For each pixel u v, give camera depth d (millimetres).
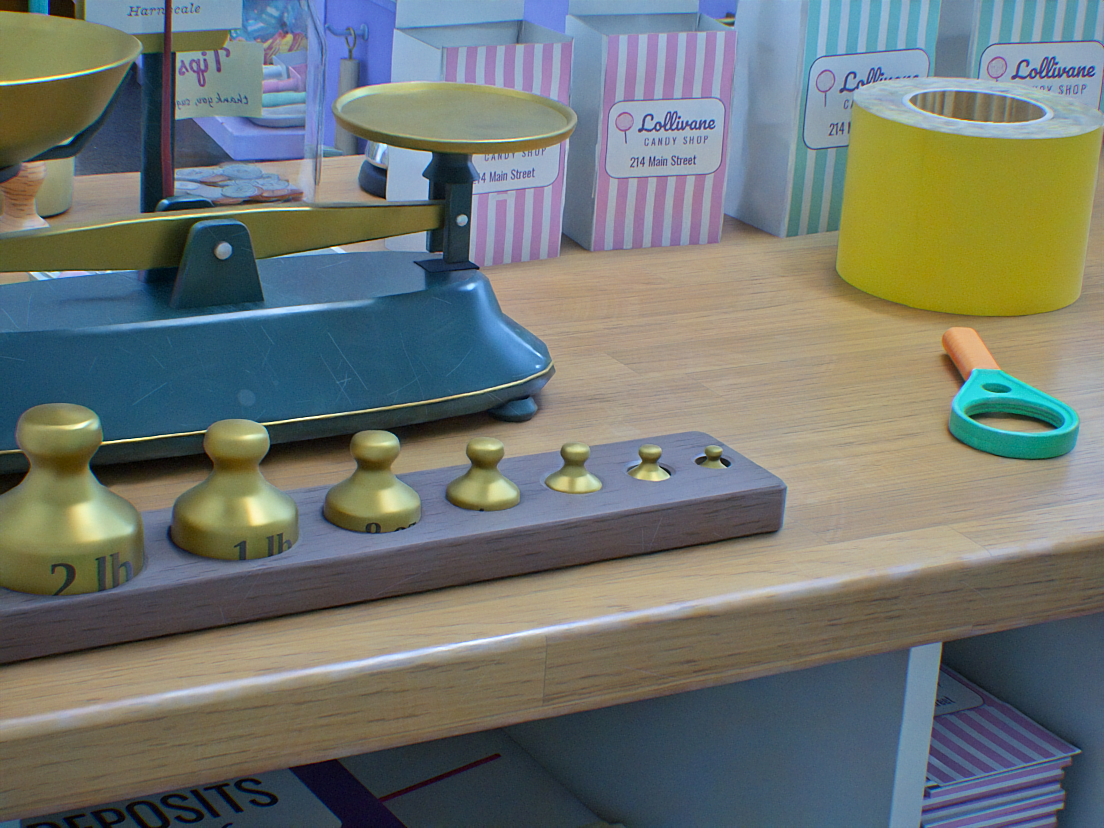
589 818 1443
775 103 1551
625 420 1253
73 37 1164
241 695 967
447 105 1252
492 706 1024
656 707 1376
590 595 1060
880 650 1114
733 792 1318
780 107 1548
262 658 987
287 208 1203
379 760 1491
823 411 1282
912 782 1198
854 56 1547
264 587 1012
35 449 974
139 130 5348
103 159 5123
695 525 1109
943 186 1423
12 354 1125
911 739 1189
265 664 983
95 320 1150
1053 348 1398
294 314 1183
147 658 981
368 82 3449
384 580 1039
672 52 1491
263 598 1014
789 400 1294
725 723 1317
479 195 1456
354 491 1056
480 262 1471
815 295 1460
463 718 1019
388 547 1037
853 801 1224
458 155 1231
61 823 1312
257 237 1200
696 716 1341
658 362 1336
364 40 3443
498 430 1230
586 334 1371
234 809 1336
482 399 1223
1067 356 1386
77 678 962
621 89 1486
